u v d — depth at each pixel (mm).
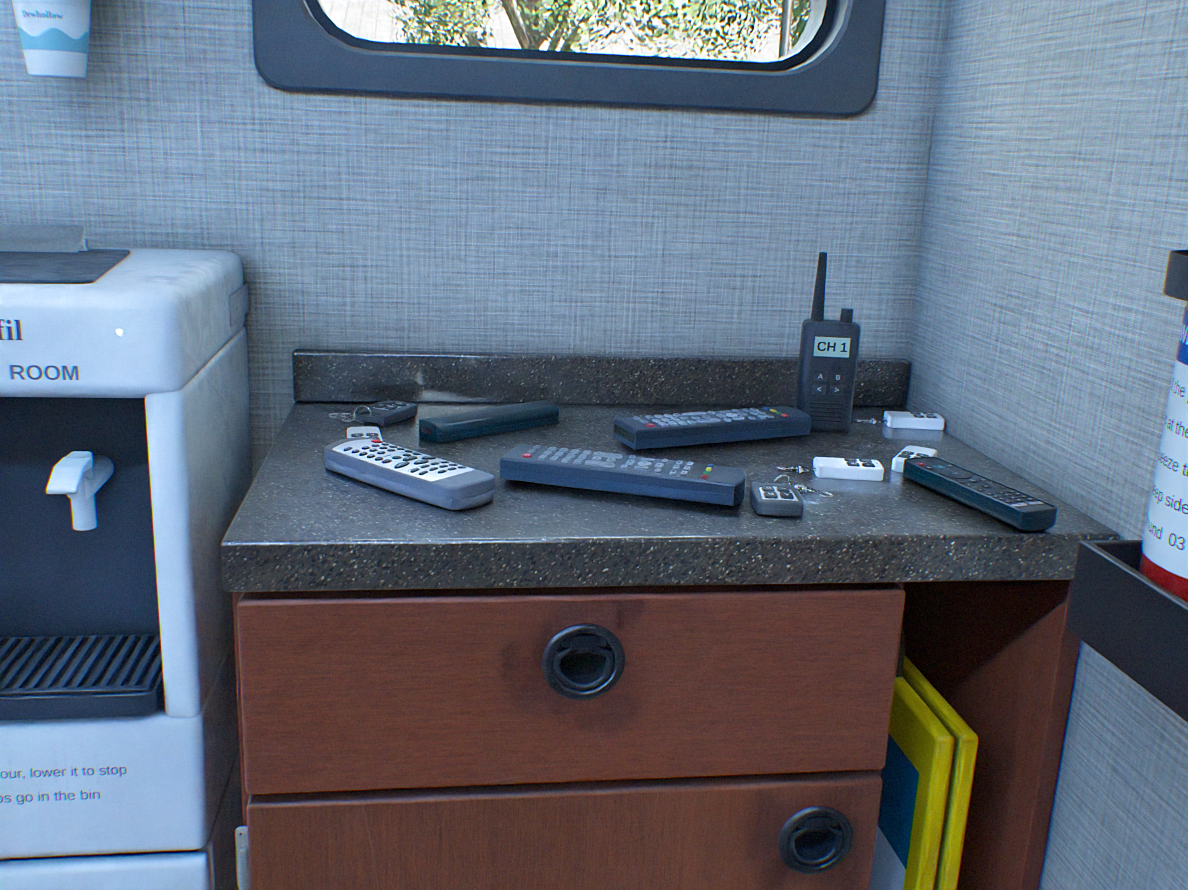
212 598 1006
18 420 976
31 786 949
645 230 1224
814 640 888
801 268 1259
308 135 1150
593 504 906
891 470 1039
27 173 1124
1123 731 891
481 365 1217
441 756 870
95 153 1127
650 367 1244
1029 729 992
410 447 1047
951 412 1191
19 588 1015
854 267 1267
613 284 1235
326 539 804
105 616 1033
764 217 1238
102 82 1111
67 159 1125
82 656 984
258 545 795
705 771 906
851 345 1144
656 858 922
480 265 1209
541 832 900
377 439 1021
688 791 909
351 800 872
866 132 1228
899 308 1288
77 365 862
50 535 1006
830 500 943
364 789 870
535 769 884
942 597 1163
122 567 1023
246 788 856
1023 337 1045
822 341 1143
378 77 1136
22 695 920
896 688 1055
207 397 981
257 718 841
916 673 1082
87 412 982
